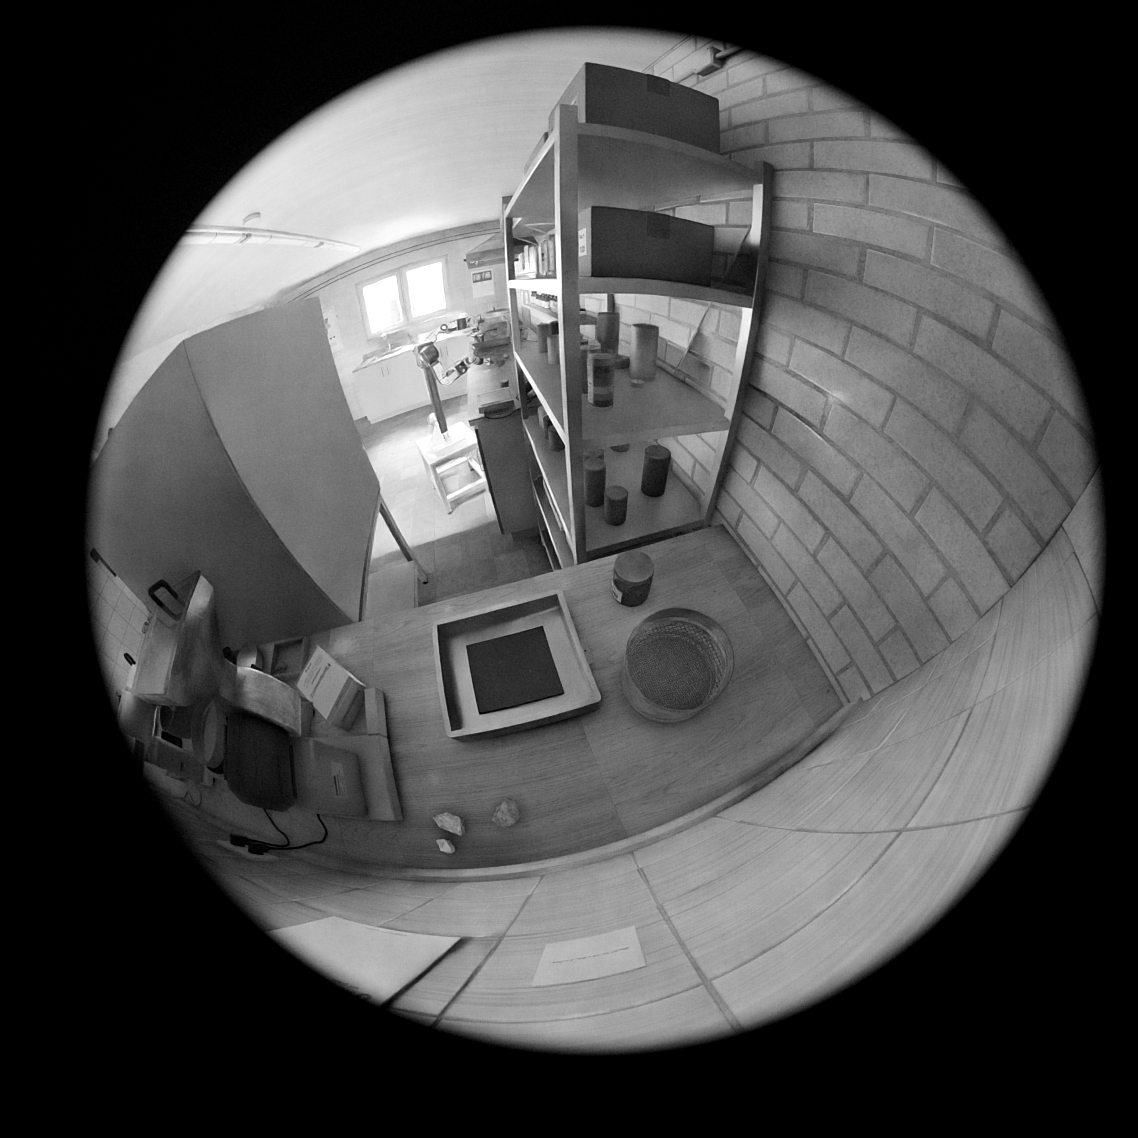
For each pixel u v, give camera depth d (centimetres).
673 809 43.0
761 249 38.4
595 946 8.6
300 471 62.7
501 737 53.0
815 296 36.1
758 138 17.5
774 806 27.1
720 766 48.1
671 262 46.0
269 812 24.0
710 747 51.1
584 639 68.0
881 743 21.6
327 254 138.3
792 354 48.6
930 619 30.9
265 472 45.4
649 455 92.9
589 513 97.7
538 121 45.9
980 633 17.3
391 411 357.9
